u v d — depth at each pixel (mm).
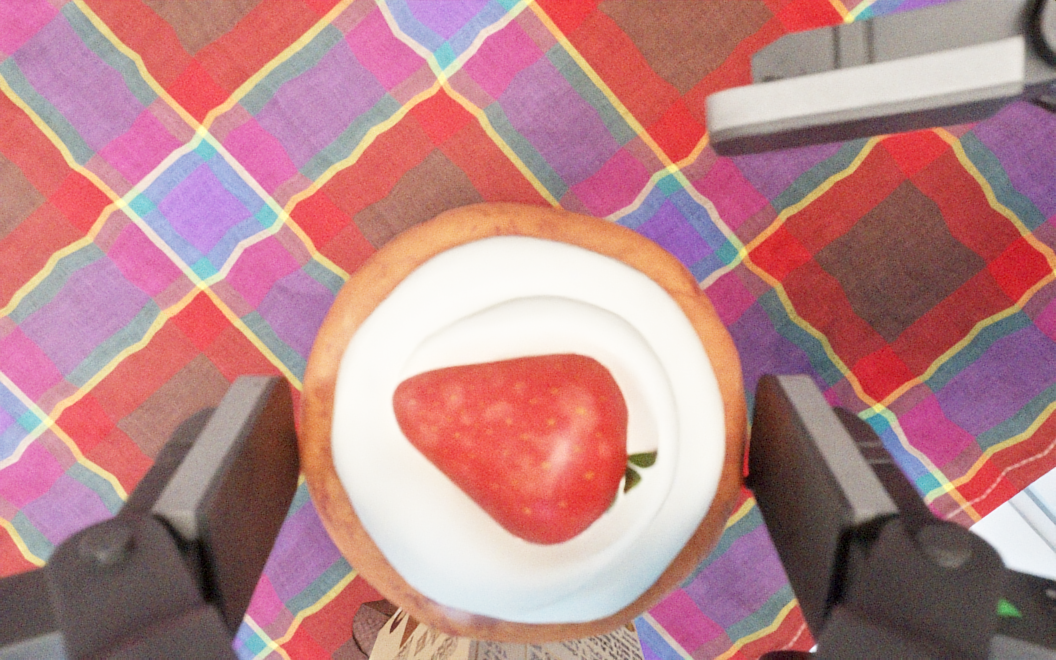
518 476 108
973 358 325
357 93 315
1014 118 313
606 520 120
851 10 309
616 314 119
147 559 92
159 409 333
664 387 116
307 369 140
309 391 137
